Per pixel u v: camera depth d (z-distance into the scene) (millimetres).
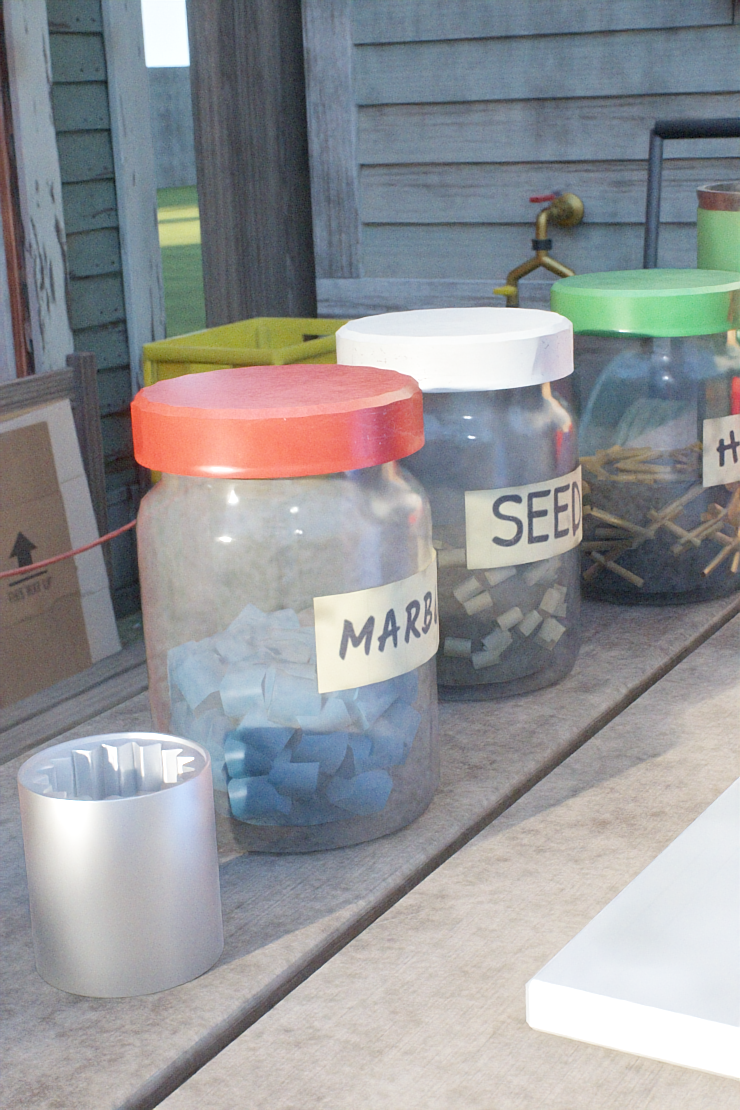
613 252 3409
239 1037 370
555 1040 363
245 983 392
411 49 3511
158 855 383
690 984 360
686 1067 352
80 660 3042
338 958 401
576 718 544
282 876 444
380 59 3546
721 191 835
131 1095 352
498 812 489
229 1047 366
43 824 383
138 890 383
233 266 3569
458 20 3444
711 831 431
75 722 2812
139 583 3587
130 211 3427
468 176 3516
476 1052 360
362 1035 369
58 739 546
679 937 379
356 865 449
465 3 3432
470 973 392
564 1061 356
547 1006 362
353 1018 375
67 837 380
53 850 383
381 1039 367
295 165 3738
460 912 421
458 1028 370
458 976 391
